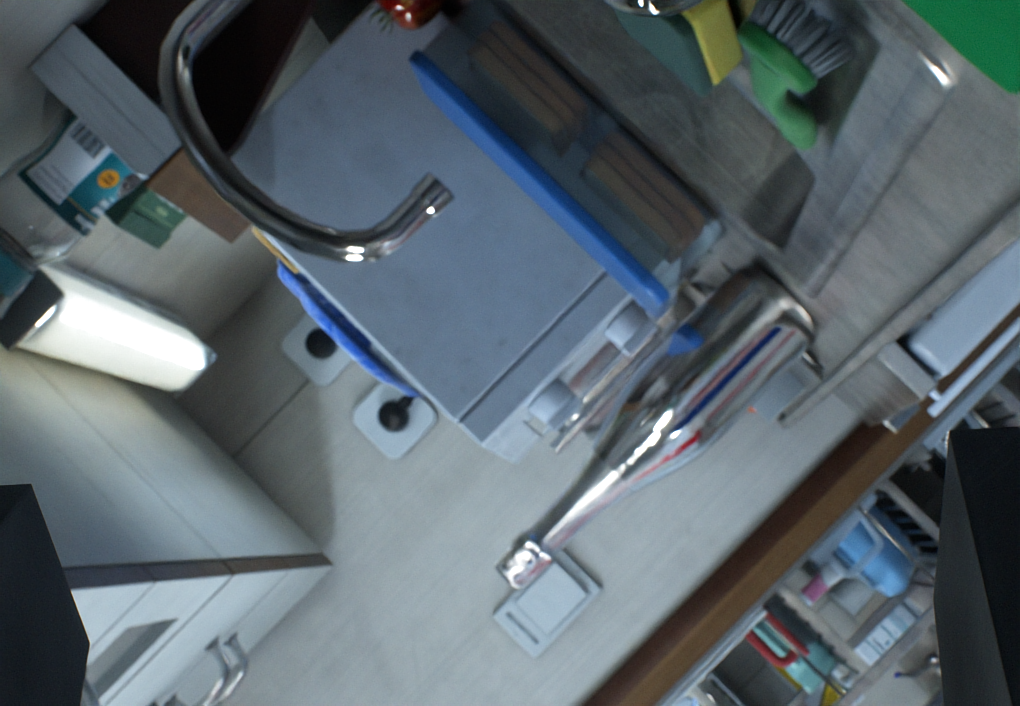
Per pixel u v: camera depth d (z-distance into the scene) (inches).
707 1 39.74
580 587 98.93
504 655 99.87
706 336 64.84
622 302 71.25
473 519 100.53
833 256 52.44
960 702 4.91
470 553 100.40
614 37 61.47
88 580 57.30
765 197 60.71
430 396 71.46
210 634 83.92
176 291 91.12
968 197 37.50
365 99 72.47
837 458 98.86
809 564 174.34
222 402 101.97
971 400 120.64
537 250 71.56
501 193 71.82
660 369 65.08
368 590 100.64
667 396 64.63
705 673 119.64
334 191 72.29
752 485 99.61
